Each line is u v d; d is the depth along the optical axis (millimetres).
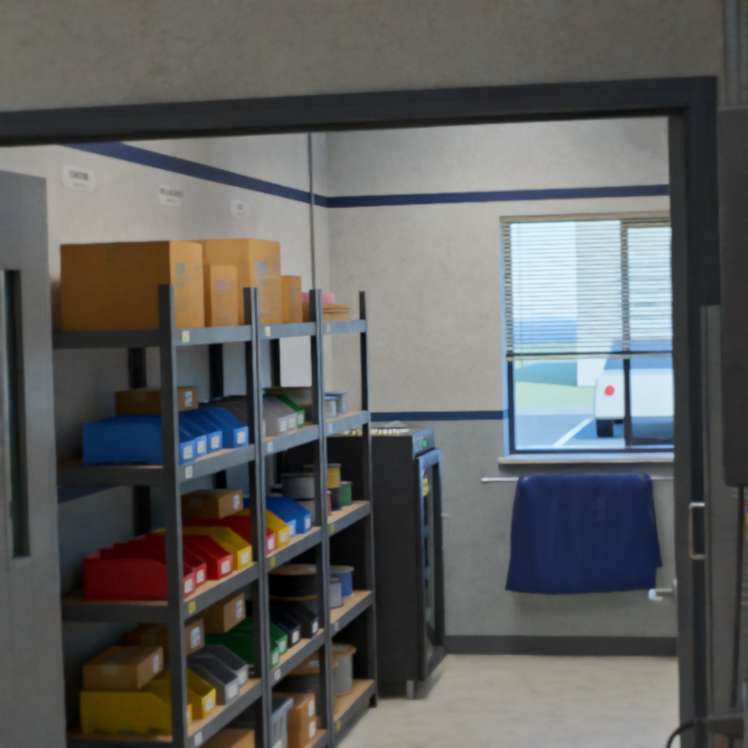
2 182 4564
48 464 4839
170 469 5099
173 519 5104
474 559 8990
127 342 5113
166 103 3689
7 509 4552
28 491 4690
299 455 8021
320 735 6853
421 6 3590
